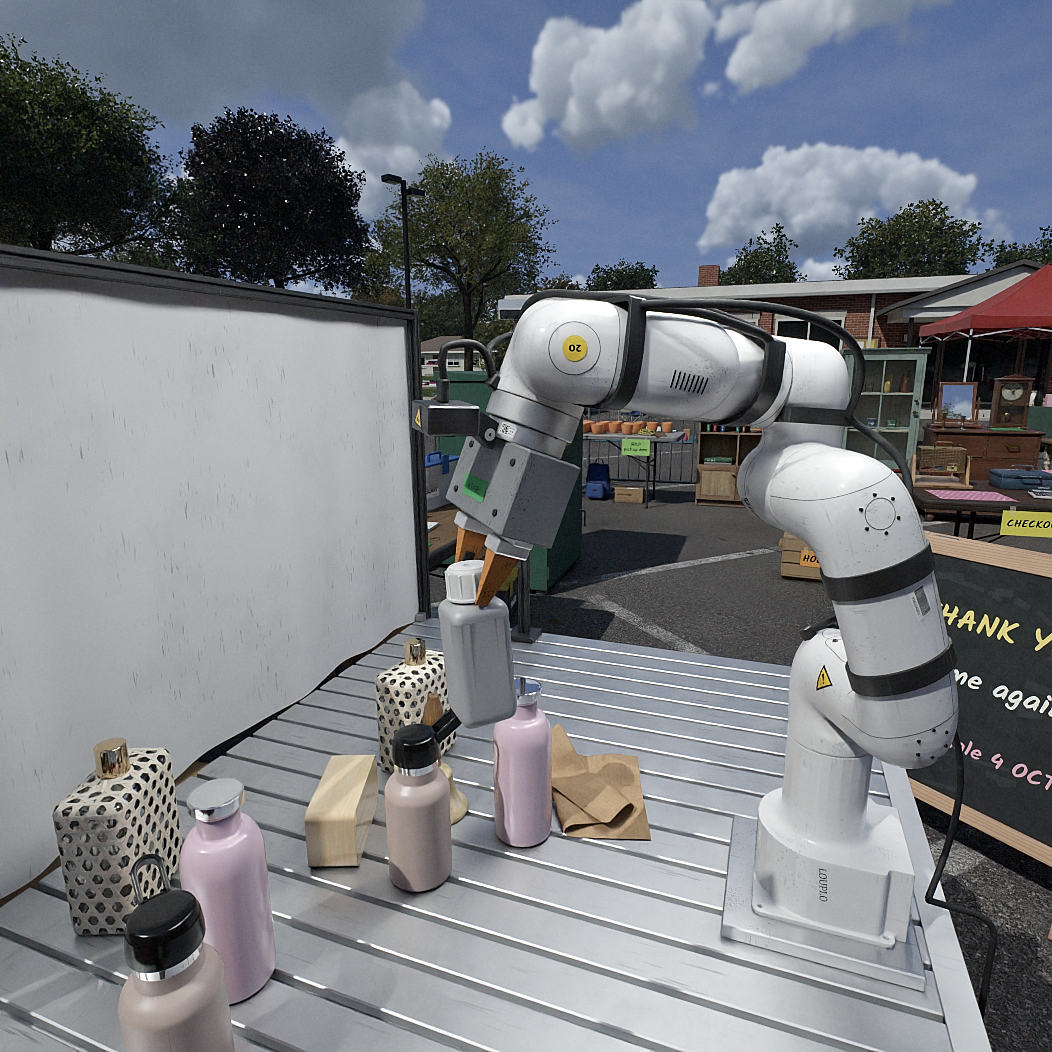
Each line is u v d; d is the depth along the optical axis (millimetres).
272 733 1043
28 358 709
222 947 579
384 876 746
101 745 684
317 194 35902
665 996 601
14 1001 600
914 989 607
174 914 477
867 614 499
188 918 477
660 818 840
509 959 640
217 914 571
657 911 696
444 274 38052
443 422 508
